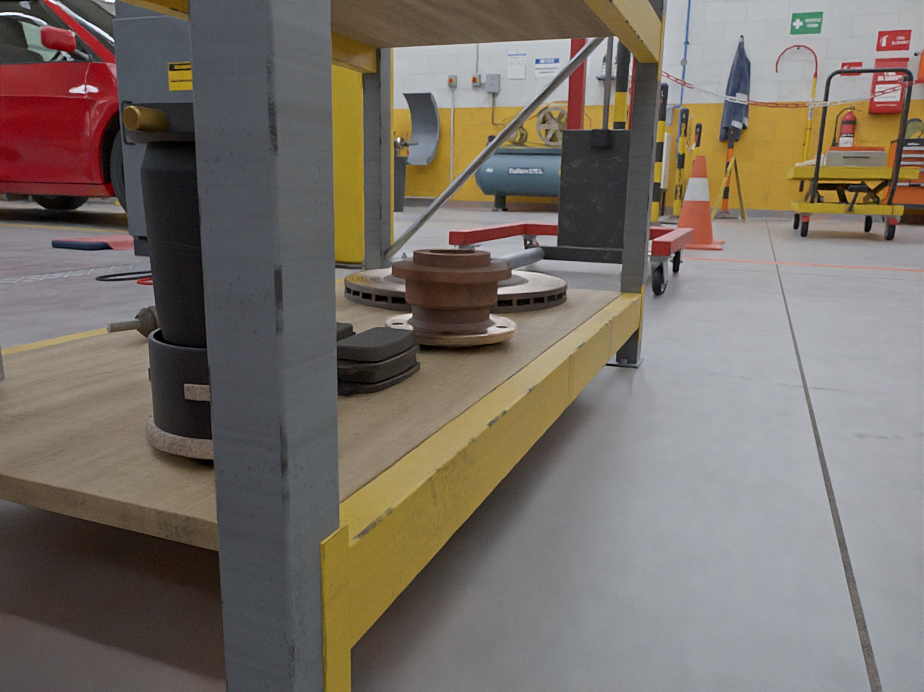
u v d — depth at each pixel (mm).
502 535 605
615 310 997
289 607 294
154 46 2497
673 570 555
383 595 374
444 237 4041
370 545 354
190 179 382
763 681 431
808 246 3971
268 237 262
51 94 4078
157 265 406
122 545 574
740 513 656
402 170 7519
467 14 982
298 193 270
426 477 415
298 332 279
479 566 555
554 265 2713
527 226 2629
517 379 629
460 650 454
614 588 528
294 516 289
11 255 2643
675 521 637
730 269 2710
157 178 389
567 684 425
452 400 561
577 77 2466
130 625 472
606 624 484
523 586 528
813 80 7420
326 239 291
